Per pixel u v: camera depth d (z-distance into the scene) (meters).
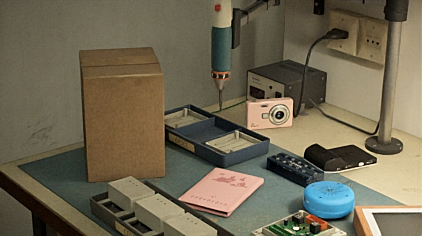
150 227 1.276
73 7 2.719
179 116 1.731
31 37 2.652
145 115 1.437
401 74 1.681
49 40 2.698
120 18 2.853
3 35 2.586
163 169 1.482
